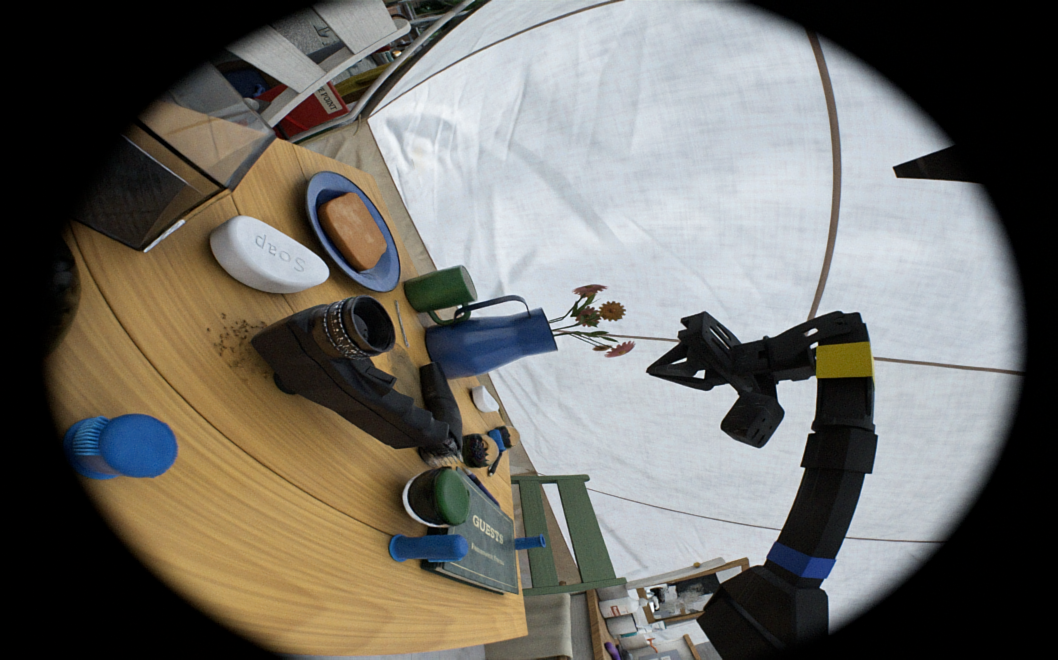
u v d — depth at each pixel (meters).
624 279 0.617
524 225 0.670
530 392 1.184
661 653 0.414
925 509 0.259
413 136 0.658
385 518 0.184
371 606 0.107
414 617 0.127
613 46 0.254
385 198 0.939
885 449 0.349
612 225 0.532
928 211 0.174
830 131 0.196
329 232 0.245
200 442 0.087
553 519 1.474
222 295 0.126
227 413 0.109
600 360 0.852
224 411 0.108
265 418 0.133
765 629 0.069
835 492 0.107
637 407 0.809
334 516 0.141
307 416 0.167
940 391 0.263
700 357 0.262
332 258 0.229
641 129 0.356
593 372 0.887
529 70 0.355
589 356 0.878
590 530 0.592
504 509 0.452
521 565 1.397
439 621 0.142
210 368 0.108
